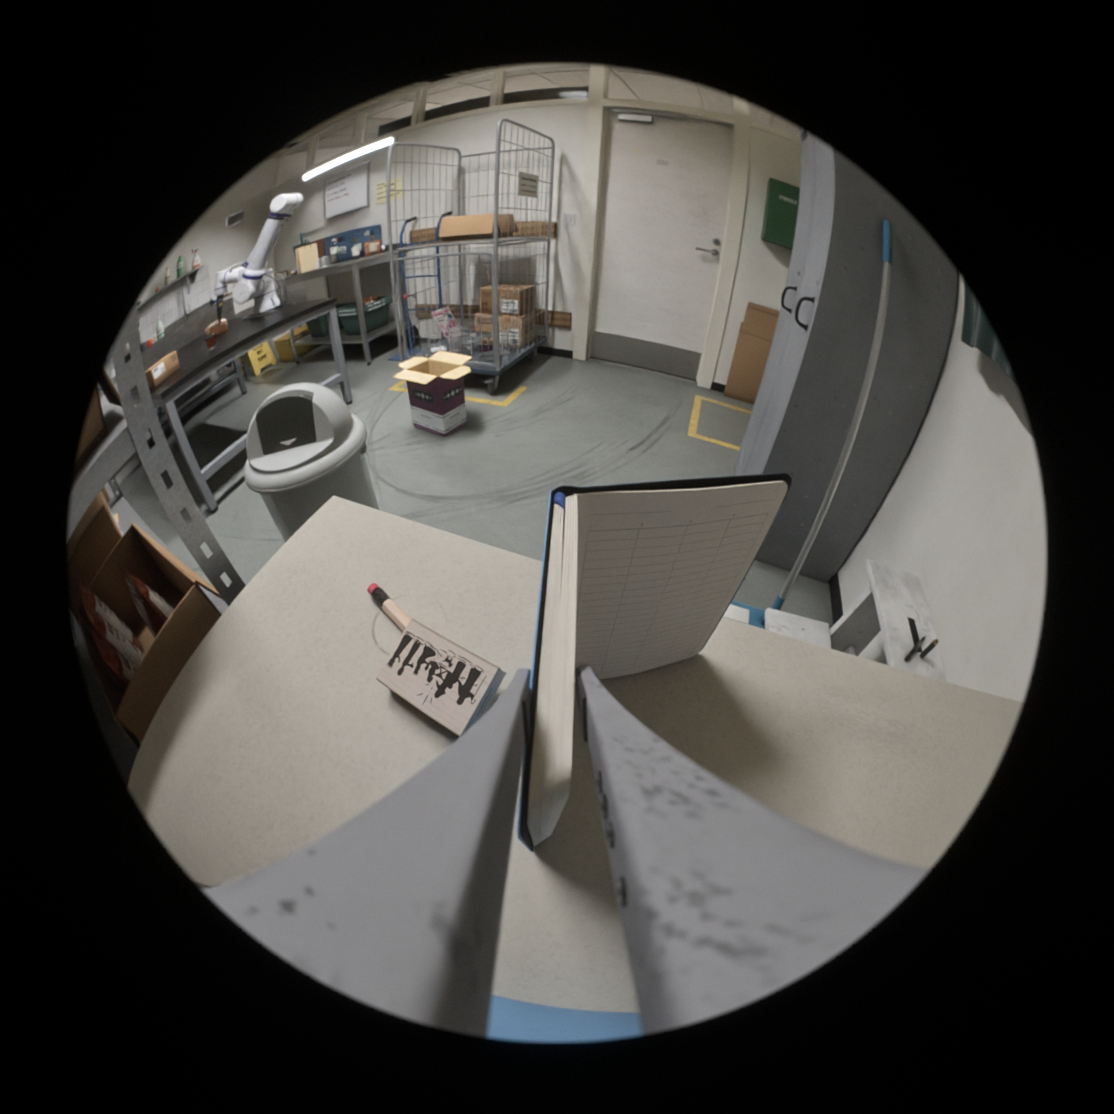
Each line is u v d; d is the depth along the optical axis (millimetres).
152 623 348
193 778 192
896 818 191
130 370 163
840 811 210
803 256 885
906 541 864
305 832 193
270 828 188
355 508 423
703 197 1692
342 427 923
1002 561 420
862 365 810
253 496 1589
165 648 313
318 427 876
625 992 131
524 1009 111
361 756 242
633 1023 93
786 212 1406
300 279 2279
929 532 748
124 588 426
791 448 1081
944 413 686
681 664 308
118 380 151
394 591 347
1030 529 316
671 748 57
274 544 1378
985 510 501
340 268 2152
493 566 373
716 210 1728
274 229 1278
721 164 1455
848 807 211
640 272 2233
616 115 1373
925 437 799
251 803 197
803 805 220
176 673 325
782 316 1189
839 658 308
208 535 327
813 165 584
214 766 207
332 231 2422
